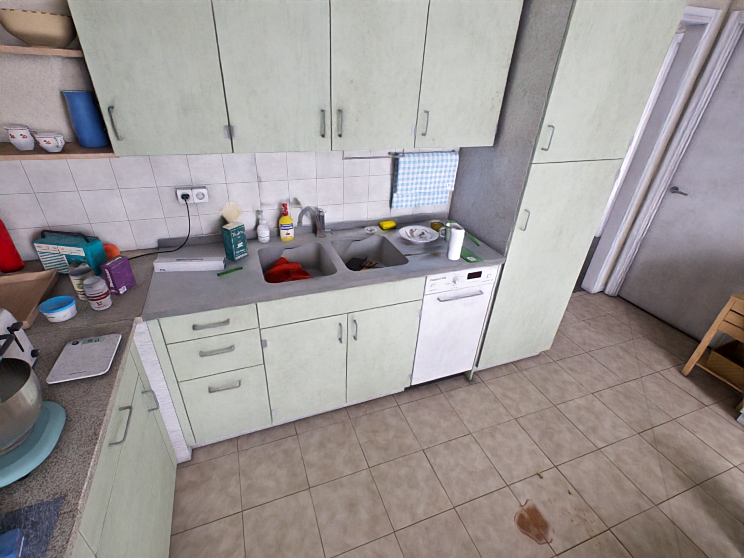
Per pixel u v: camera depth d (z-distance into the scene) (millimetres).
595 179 1832
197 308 1384
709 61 2431
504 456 1875
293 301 1547
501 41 1583
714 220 2582
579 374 2418
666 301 2944
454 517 1610
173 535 1507
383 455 1850
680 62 2468
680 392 2320
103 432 916
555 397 2235
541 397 2231
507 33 1576
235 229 1641
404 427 2000
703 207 2630
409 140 1654
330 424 1996
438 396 2200
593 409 2167
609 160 1802
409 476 1761
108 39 1141
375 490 1696
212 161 1692
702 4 2240
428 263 1767
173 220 1758
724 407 2230
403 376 2057
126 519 1030
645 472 1837
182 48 1214
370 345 1842
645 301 3096
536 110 1577
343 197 2012
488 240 1997
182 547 1470
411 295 1774
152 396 1444
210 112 1329
